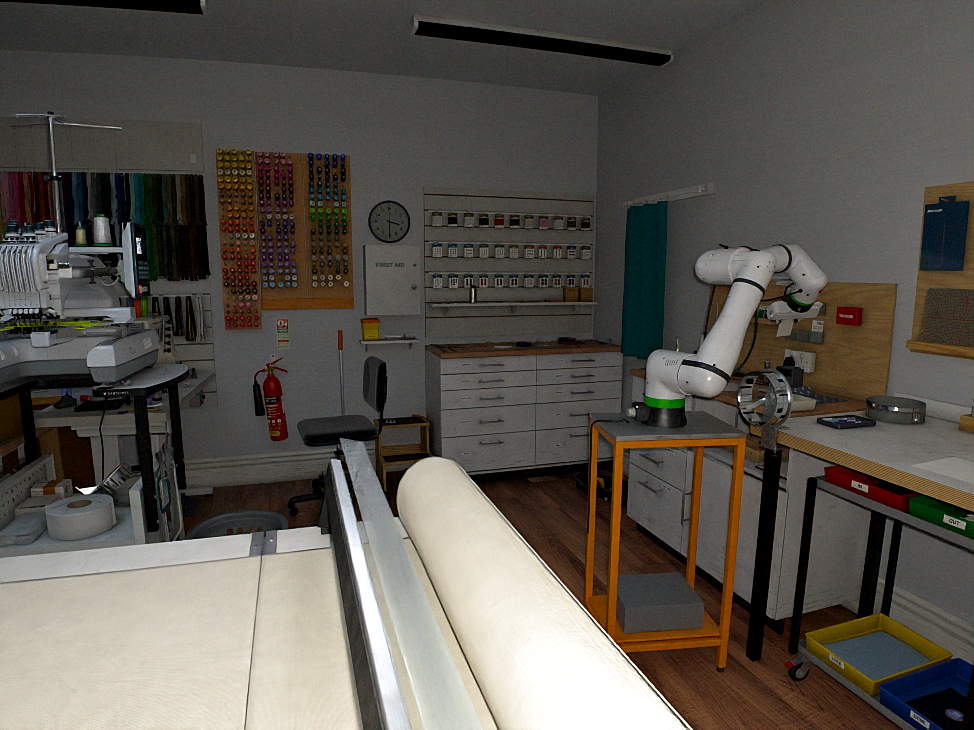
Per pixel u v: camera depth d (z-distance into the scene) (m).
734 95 3.020
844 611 2.460
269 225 3.757
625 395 4.227
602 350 4.111
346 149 3.899
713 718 1.865
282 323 3.940
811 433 1.874
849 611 2.458
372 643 0.532
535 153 4.293
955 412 2.004
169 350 3.278
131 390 2.094
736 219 3.067
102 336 2.262
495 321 4.373
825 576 2.320
